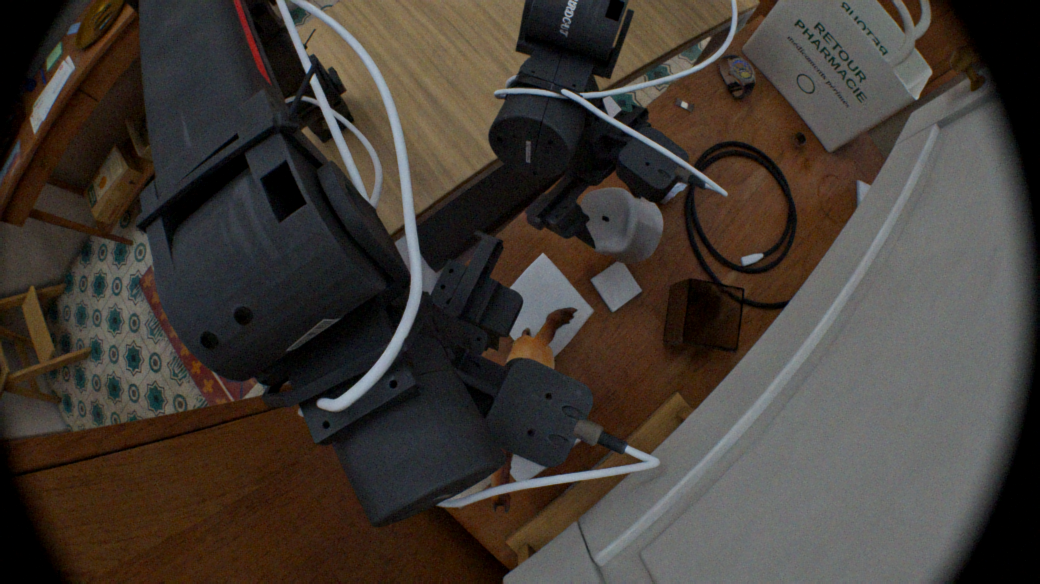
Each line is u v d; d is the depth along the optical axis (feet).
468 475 0.540
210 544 0.794
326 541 1.206
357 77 2.033
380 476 0.524
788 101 2.124
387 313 0.616
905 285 0.587
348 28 2.060
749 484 0.592
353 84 2.029
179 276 0.391
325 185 0.447
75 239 4.719
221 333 0.409
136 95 4.138
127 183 4.218
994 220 0.415
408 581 1.380
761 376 0.826
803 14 1.590
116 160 4.077
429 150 1.997
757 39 1.982
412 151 1.997
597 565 0.744
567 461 1.991
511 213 4.261
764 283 2.053
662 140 1.196
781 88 2.101
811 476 0.485
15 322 4.201
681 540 0.608
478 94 2.019
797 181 2.096
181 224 0.428
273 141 0.407
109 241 4.966
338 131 0.626
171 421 0.987
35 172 2.627
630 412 2.008
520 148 1.106
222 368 0.432
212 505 0.903
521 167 1.166
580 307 2.044
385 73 2.033
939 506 0.260
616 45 1.005
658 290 2.052
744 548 0.480
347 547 1.271
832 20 1.465
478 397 0.825
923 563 0.229
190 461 0.947
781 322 0.938
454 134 2.003
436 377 0.598
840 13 1.393
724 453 0.755
